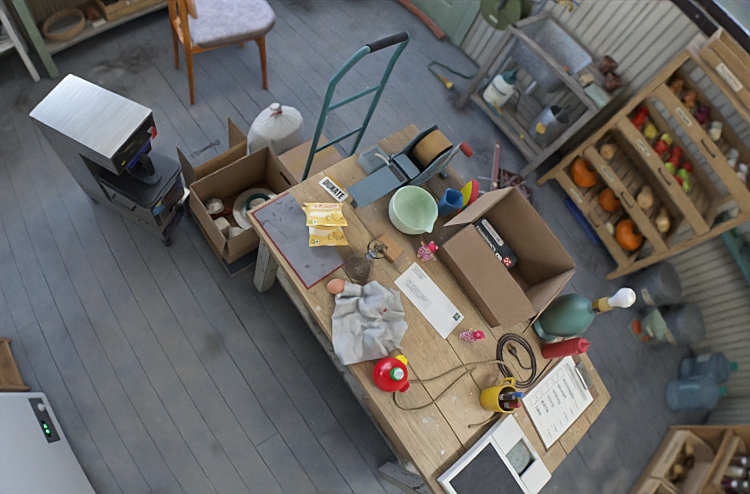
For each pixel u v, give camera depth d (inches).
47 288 76.99
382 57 105.04
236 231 70.11
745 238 50.14
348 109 96.49
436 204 49.13
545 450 36.34
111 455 64.66
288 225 47.41
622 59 64.32
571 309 36.42
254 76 100.15
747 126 43.02
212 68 101.16
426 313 43.37
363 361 41.32
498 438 35.74
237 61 102.37
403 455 57.90
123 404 68.62
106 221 83.18
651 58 57.46
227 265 74.04
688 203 51.86
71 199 85.16
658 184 67.44
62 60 103.05
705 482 41.83
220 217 73.86
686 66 50.67
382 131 94.07
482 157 92.25
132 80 99.34
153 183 64.08
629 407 65.98
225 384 70.74
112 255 80.20
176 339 73.86
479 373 40.53
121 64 101.84
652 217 66.24
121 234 82.07
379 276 45.19
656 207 71.43
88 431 66.26
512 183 84.55
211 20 79.03
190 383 70.65
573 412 37.80
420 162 48.11
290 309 76.58
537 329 41.85
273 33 107.50
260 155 71.13
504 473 34.04
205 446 66.08
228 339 74.10
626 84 66.38
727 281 56.77
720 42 35.74
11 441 47.27
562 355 37.63
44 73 101.08
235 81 99.33
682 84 50.81
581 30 70.33
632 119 59.57
